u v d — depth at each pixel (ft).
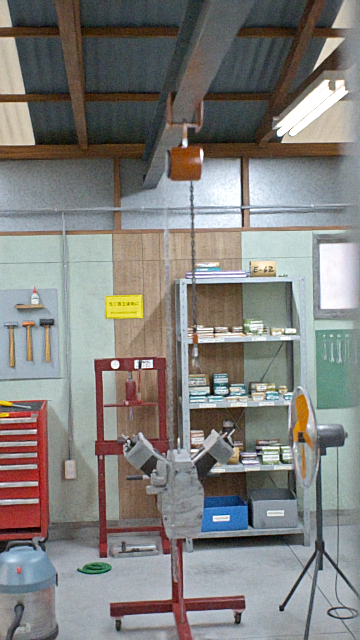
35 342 19.571
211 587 16.441
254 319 19.232
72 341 19.687
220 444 13.246
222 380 19.570
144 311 19.810
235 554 18.412
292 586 16.394
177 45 10.431
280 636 14.091
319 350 20.162
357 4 1.575
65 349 19.679
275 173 20.250
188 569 17.512
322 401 20.210
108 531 19.049
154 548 18.935
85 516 19.851
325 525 20.359
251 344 20.056
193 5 8.961
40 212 19.798
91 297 19.691
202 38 7.962
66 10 10.127
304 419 14.188
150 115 19.195
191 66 8.965
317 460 13.948
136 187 19.973
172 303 19.860
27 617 13.455
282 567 17.501
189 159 11.034
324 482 20.325
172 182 20.043
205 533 18.657
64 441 19.749
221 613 15.131
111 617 14.339
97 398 18.845
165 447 18.945
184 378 18.481
